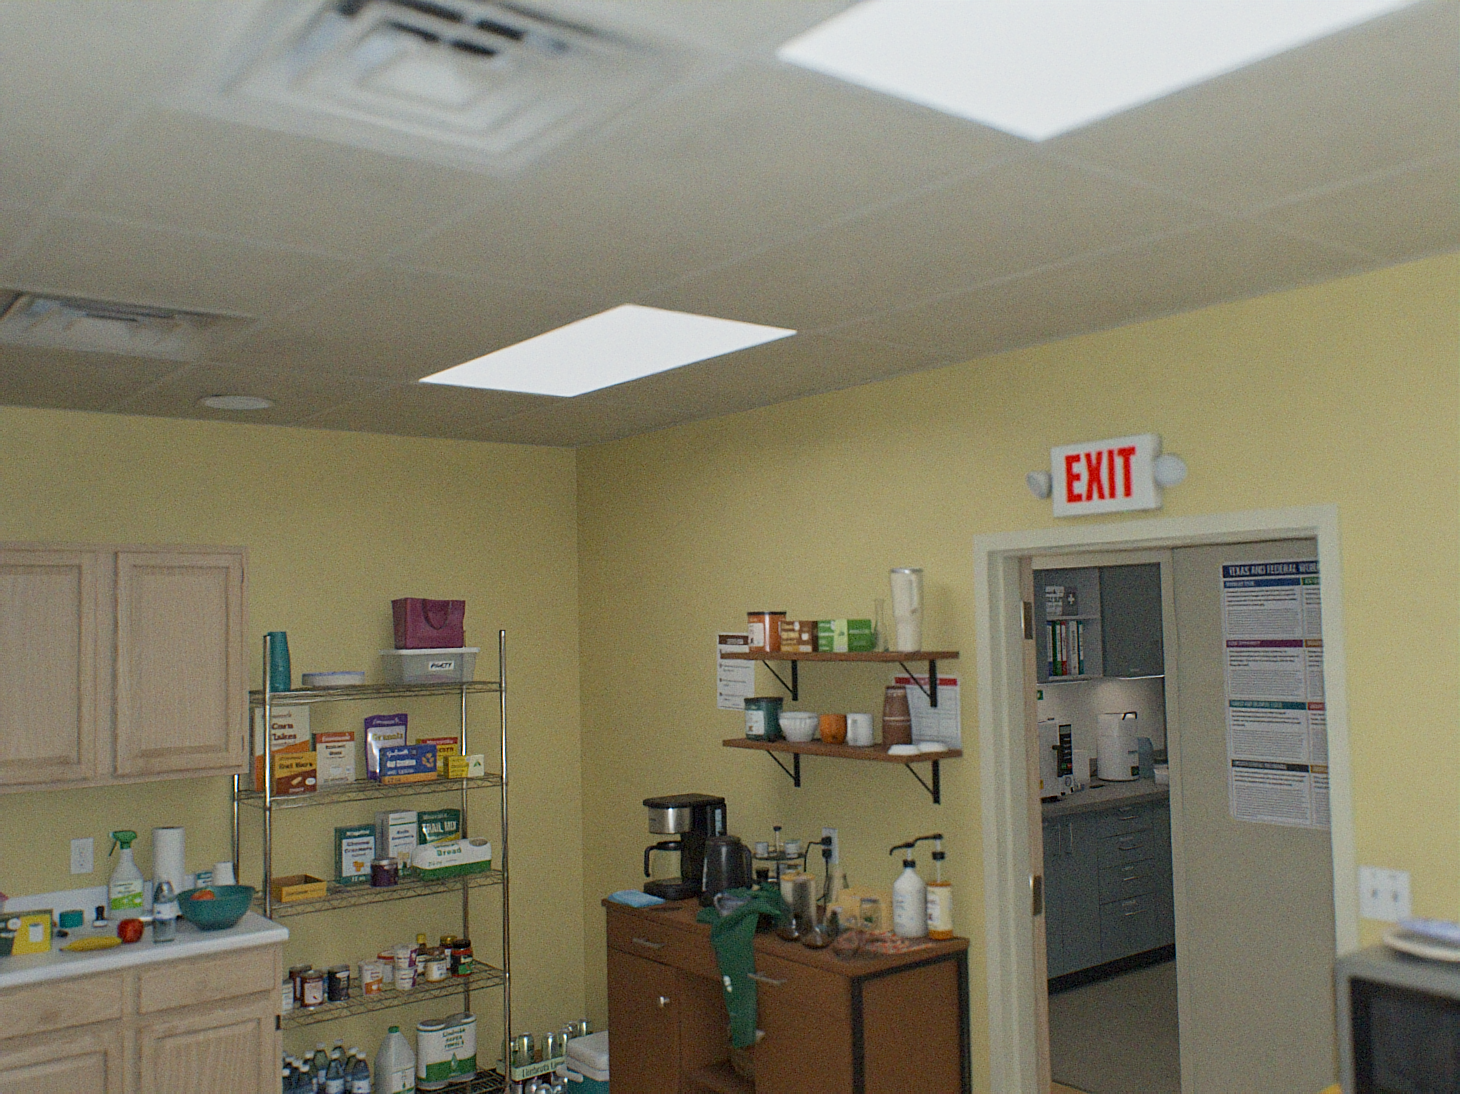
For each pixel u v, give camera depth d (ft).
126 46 5.664
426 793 16.925
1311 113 6.732
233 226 8.188
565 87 6.348
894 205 8.074
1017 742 12.709
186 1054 12.999
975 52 5.938
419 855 15.785
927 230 8.608
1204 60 6.077
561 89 6.373
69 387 13.293
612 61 6.048
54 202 7.630
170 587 14.121
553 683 18.172
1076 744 25.135
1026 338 12.002
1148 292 10.397
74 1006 12.407
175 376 12.806
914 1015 12.405
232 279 9.404
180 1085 12.947
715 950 13.256
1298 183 7.828
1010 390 12.530
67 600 13.491
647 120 6.636
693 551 16.409
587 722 18.250
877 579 13.878
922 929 12.902
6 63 5.802
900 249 9.035
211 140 6.760
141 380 13.023
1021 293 10.339
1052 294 10.393
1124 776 24.273
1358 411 9.918
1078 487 11.707
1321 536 10.084
